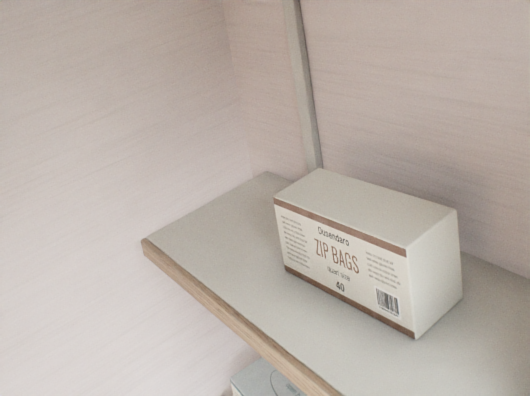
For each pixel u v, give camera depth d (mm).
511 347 519
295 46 795
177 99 927
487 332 540
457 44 596
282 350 584
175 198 952
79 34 830
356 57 723
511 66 553
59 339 883
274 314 635
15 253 829
